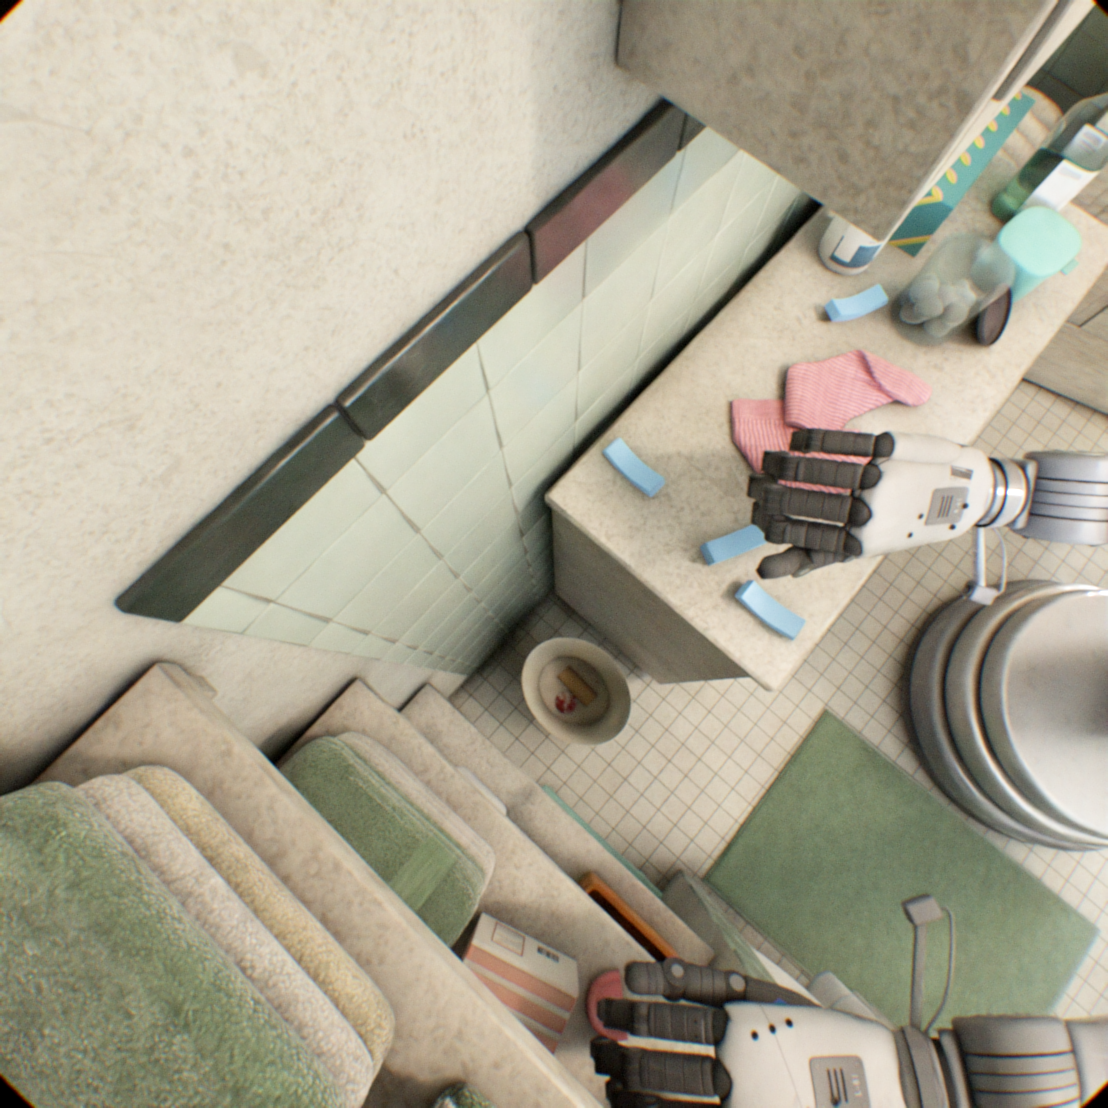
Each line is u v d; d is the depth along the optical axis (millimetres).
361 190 241
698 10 257
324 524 393
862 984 1308
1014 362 750
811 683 1473
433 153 257
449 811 643
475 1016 301
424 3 207
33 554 237
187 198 190
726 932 1018
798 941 1328
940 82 216
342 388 320
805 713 1455
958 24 199
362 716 683
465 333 361
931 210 723
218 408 261
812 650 1492
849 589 679
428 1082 294
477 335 374
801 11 230
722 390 739
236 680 464
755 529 675
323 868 317
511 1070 295
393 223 267
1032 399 1663
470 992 304
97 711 346
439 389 390
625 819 1397
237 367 254
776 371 746
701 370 746
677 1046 604
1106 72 1166
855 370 740
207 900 260
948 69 211
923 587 1532
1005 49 195
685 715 1454
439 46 223
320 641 530
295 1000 251
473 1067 295
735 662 666
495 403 474
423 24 212
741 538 679
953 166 720
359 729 679
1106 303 1370
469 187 289
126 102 160
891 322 763
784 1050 428
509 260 344
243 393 267
